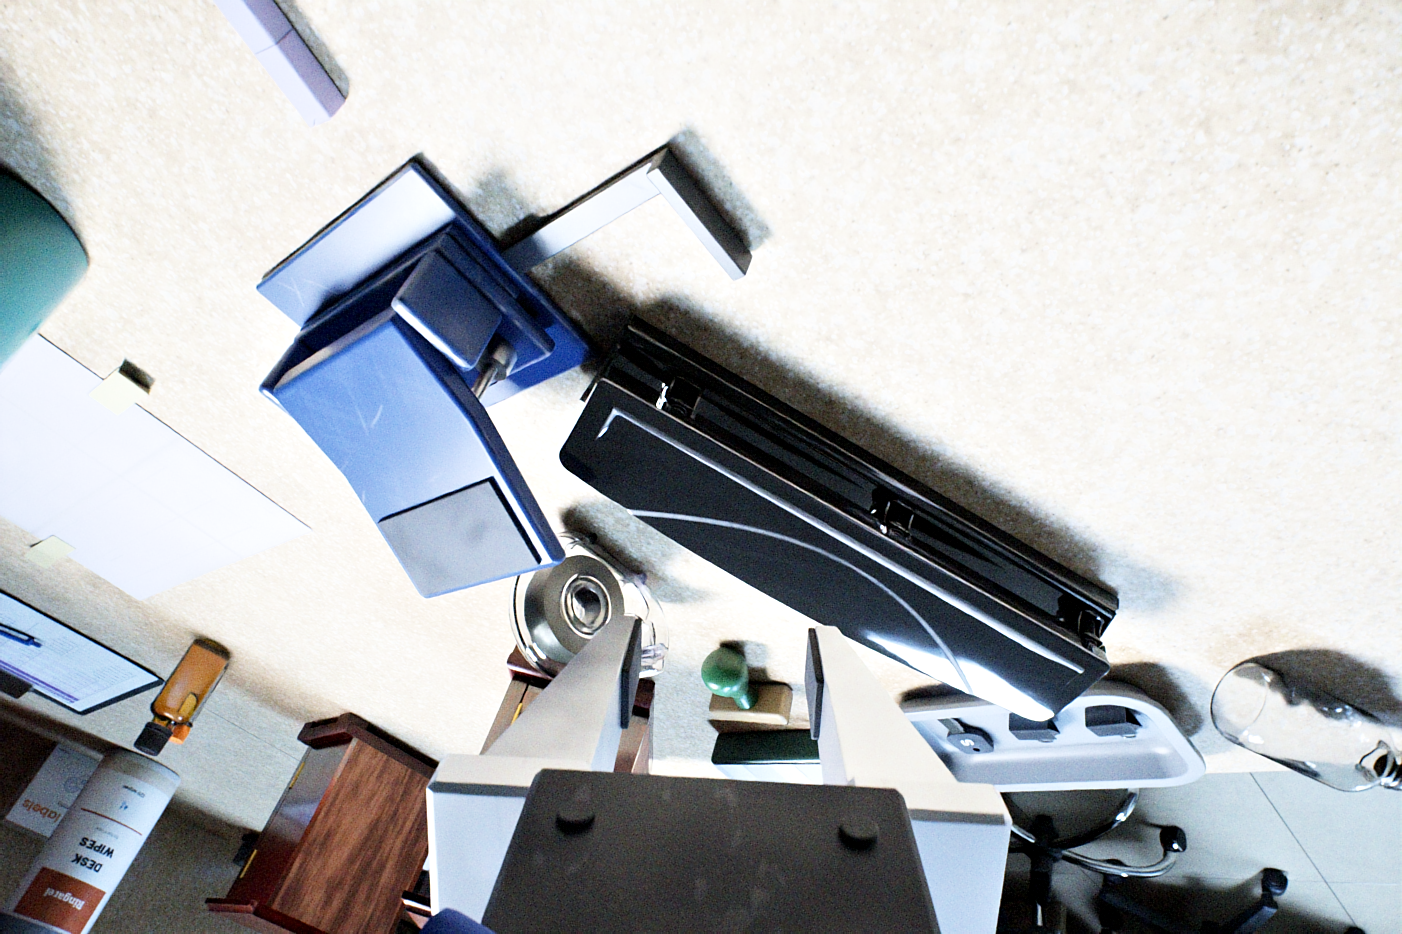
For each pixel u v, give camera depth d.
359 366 0.373
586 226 0.351
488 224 0.371
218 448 0.567
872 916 0.132
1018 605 0.416
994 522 0.426
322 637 0.758
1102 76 0.266
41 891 1.153
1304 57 0.249
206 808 1.425
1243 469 0.363
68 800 1.335
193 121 0.371
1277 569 0.400
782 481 0.385
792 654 0.570
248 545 0.659
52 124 0.394
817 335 0.369
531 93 0.320
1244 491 0.371
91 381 0.544
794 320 0.366
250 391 0.509
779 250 0.343
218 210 0.407
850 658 0.246
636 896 0.134
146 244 0.437
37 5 0.348
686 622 0.576
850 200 0.319
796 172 0.316
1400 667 0.427
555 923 0.128
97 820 1.207
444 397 0.364
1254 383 0.331
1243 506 0.377
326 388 0.390
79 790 1.347
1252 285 0.303
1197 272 0.304
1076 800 2.393
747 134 0.310
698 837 0.147
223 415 0.536
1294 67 0.251
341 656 0.779
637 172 0.326
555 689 0.221
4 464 0.665
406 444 0.393
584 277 0.379
